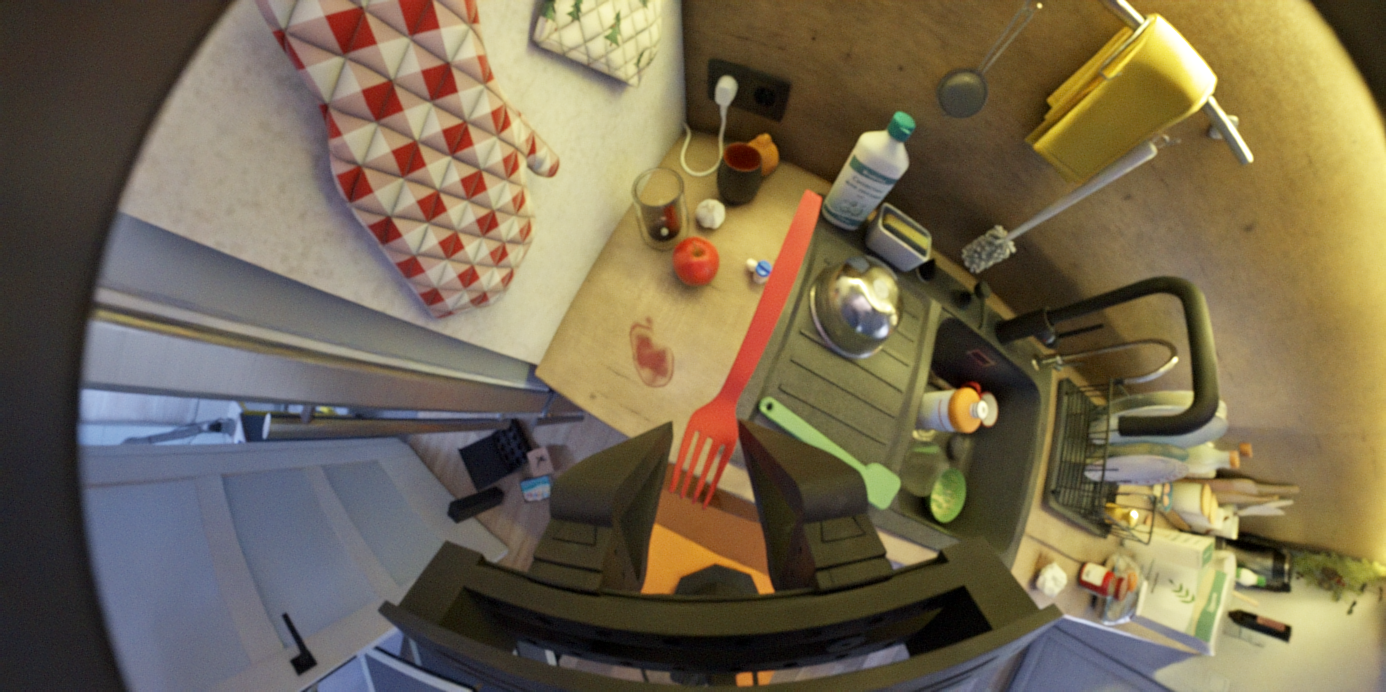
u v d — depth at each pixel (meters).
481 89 0.121
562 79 0.222
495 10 0.125
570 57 0.200
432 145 0.120
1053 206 0.191
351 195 0.097
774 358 0.418
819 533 0.056
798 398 0.410
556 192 0.311
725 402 0.148
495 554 1.073
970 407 0.336
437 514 1.040
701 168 0.508
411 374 0.234
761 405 0.402
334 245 0.111
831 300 0.389
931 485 0.485
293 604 0.295
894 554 0.343
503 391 0.412
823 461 0.074
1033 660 0.669
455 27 0.086
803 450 0.085
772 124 0.435
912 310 0.429
